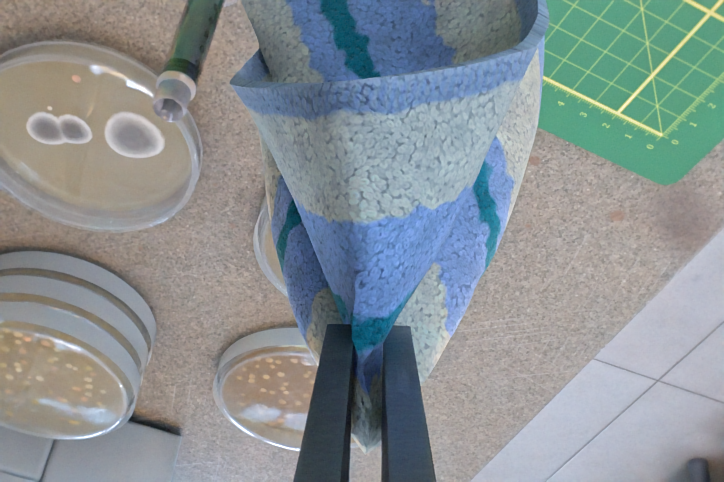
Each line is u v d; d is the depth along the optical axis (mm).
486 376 505
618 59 357
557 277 447
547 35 353
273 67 208
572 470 2222
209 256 459
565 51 357
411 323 185
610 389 1997
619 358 1925
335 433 117
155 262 466
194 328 499
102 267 472
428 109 154
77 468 527
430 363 183
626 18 345
